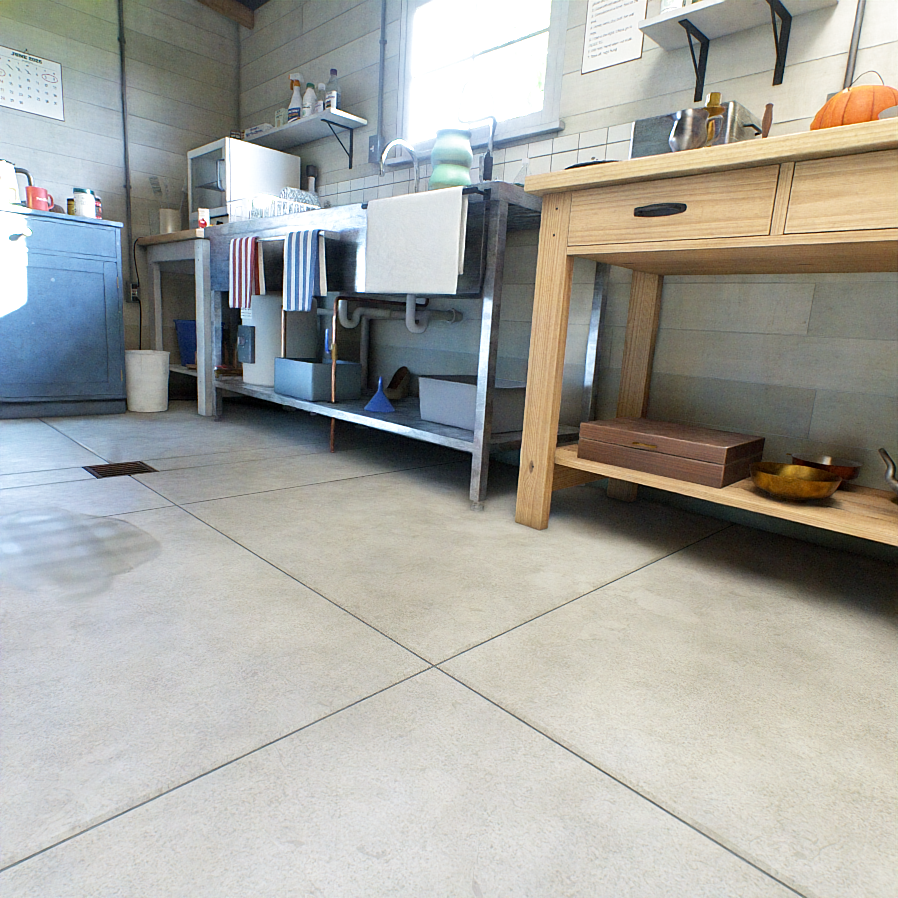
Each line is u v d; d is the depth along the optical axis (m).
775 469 1.409
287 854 0.600
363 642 1.007
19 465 1.947
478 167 2.408
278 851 0.603
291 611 1.097
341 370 2.453
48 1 2.968
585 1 2.019
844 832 0.673
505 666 0.963
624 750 0.784
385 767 0.727
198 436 2.578
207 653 0.945
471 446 1.755
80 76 3.112
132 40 3.242
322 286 2.097
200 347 3.044
